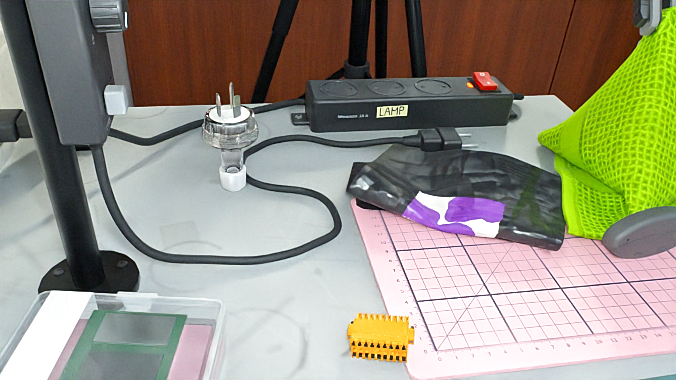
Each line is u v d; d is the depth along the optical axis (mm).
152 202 442
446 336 339
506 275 387
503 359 327
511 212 417
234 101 416
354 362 324
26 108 284
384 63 1230
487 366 322
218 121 419
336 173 490
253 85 1542
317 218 435
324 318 350
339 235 419
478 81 574
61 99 266
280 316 350
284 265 389
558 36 1616
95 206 434
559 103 635
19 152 492
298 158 508
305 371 317
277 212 439
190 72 1492
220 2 1405
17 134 433
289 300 362
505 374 322
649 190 407
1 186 449
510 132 570
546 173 466
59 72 259
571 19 1594
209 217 429
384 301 361
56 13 245
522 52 1625
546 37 1611
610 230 393
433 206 438
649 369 330
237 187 457
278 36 996
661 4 430
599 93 475
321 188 470
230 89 427
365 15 998
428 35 1547
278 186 459
